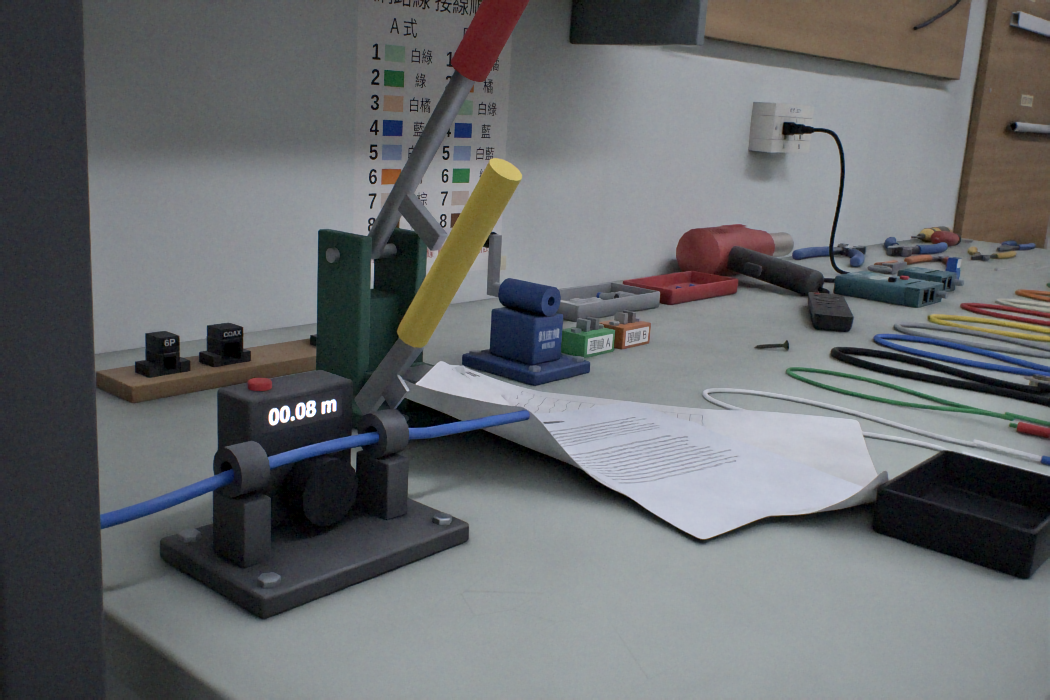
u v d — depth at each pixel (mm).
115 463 584
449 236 467
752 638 431
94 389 294
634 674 398
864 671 411
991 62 2156
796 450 681
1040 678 414
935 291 1292
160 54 815
